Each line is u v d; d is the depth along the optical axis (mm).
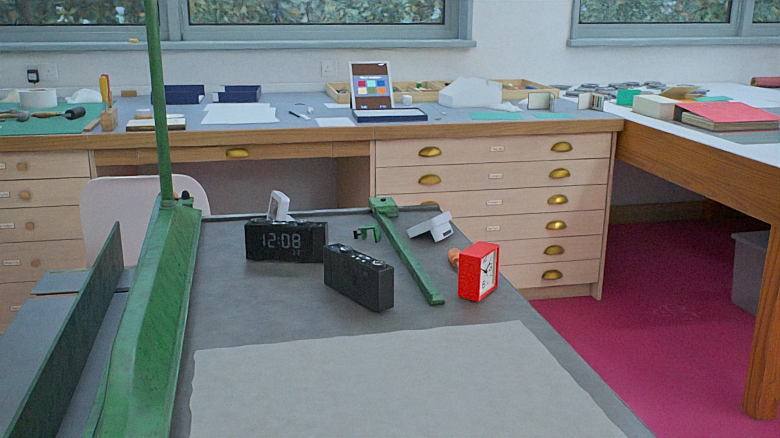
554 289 3471
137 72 3815
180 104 3513
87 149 2778
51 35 3794
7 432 952
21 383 1326
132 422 921
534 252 3319
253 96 3584
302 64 3969
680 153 2805
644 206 4621
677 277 3746
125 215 2282
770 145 2611
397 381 1120
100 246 2336
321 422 1012
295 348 1223
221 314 1357
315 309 1380
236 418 1021
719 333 3126
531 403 1061
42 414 1095
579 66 4286
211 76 3894
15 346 1465
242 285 1492
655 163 2979
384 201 1977
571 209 3294
